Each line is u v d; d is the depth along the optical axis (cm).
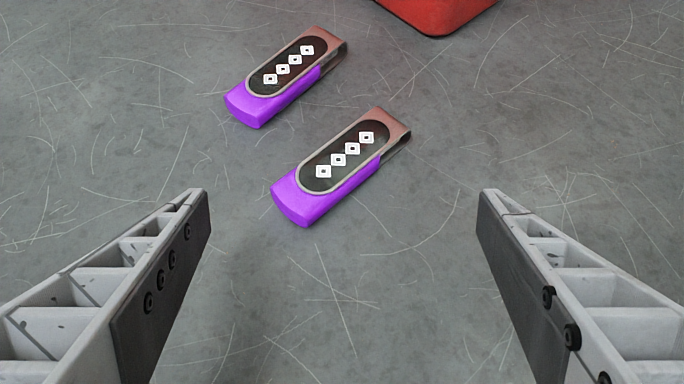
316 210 17.7
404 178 19.4
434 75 22.3
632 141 20.4
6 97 21.5
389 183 19.3
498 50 23.1
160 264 11.1
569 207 18.8
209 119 20.9
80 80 22.0
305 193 18.0
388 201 18.9
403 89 21.8
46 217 18.4
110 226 18.3
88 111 21.1
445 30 22.8
